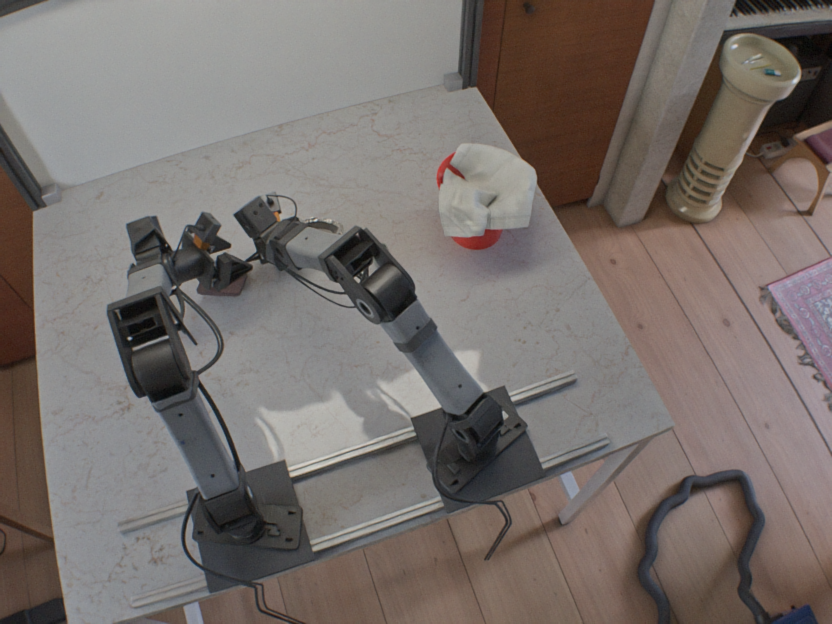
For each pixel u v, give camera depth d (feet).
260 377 4.085
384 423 3.943
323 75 4.952
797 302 7.861
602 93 6.695
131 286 3.075
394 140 5.126
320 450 3.852
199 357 4.149
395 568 6.279
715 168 7.689
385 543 6.403
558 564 6.304
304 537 3.508
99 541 3.533
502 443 3.763
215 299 4.370
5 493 6.516
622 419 3.966
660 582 6.199
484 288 4.434
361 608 6.078
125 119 4.576
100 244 4.604
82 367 4.097
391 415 3.970
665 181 8.862
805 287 7.981
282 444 3.866
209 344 4.197
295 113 5.178
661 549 6.366
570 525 6.503
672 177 8.905
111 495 3.676
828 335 7.619
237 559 3.436
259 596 6.109
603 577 6.233
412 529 3.683
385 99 5.372
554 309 4.357
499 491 3.653
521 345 4.219
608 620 6.019
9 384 7.185
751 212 8.624
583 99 6.686
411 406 4.001
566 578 6.233
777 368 7.411
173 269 3.493
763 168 9.066
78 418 3.916
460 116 5.275
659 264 8.142
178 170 4.967
